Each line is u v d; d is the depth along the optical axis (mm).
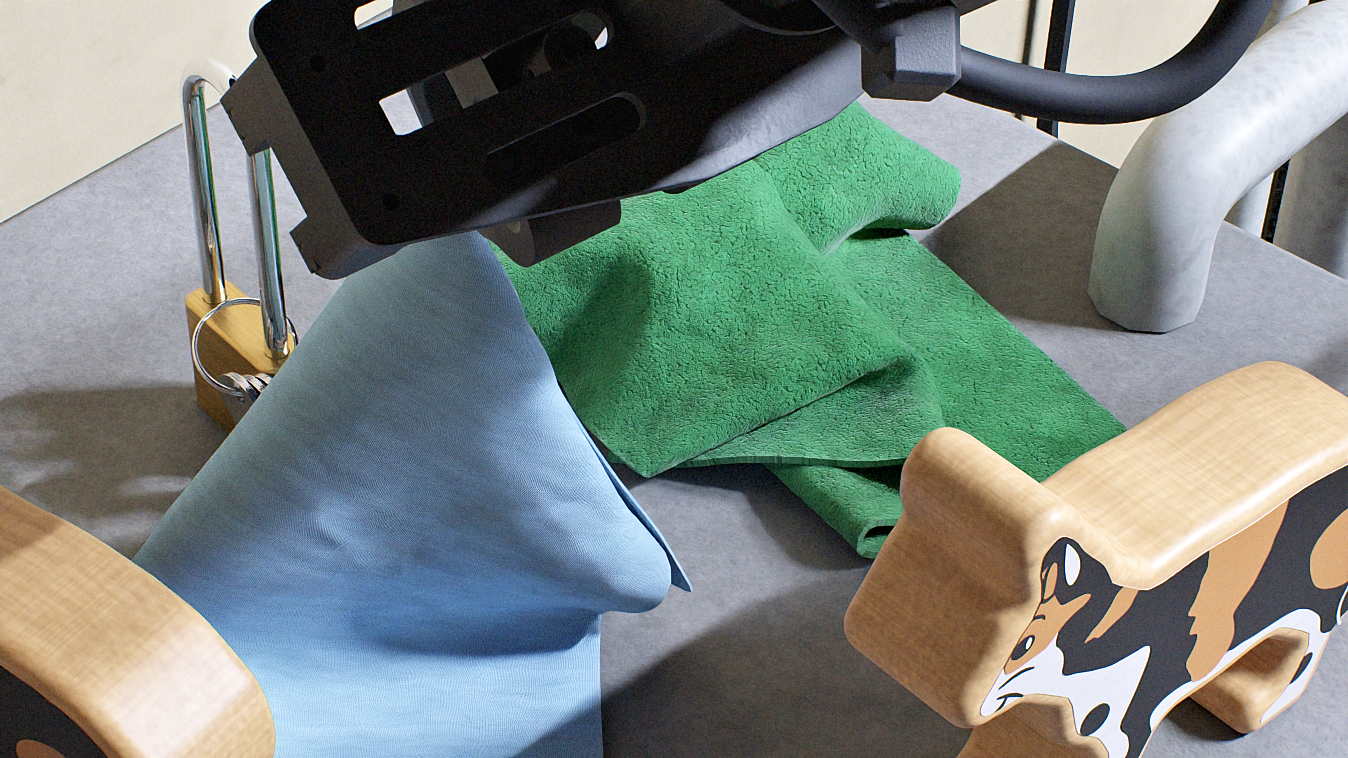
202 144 672
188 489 615
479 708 645
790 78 474
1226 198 745
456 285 571
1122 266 752
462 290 571
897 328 752
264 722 562
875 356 712
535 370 585
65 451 714
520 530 611
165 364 741
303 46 437
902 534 549
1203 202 740
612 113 475
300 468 598
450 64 447
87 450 714
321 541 610
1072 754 597
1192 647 595
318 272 455
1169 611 577
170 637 553
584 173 453
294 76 436
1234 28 410
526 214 447
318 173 437
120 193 798
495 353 579
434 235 439
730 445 707
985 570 535
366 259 448
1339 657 670
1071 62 1296
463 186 443
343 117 437
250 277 770
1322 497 602
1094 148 1358
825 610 678
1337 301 775
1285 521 595
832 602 680
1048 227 797
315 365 591
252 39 435
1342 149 824
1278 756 646
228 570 614
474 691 648
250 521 606
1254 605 607
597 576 627
